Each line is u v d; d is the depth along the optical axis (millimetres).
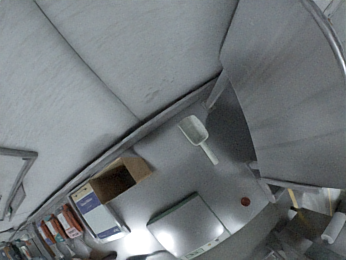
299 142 211
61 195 488
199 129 600
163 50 262
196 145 596
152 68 300
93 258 444
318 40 66
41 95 137
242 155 580
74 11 77
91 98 247
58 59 119
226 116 622
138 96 374
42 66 104
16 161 149
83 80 192
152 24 179
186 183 561
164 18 178
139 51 224
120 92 302
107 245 480
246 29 174
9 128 102
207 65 461
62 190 457
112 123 405
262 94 258
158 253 477
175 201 544
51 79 134
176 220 464
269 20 119
